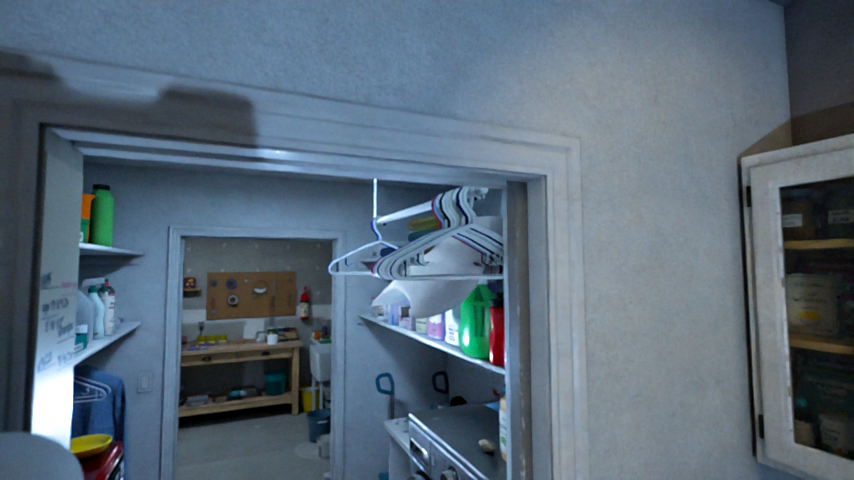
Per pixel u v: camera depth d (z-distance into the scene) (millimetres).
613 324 901
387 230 3072
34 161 517
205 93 592
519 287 872
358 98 700
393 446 2581
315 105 654
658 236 975
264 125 626
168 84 574
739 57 1150
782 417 980
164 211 2509
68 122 533
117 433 2283
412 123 719
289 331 5709
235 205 2669
